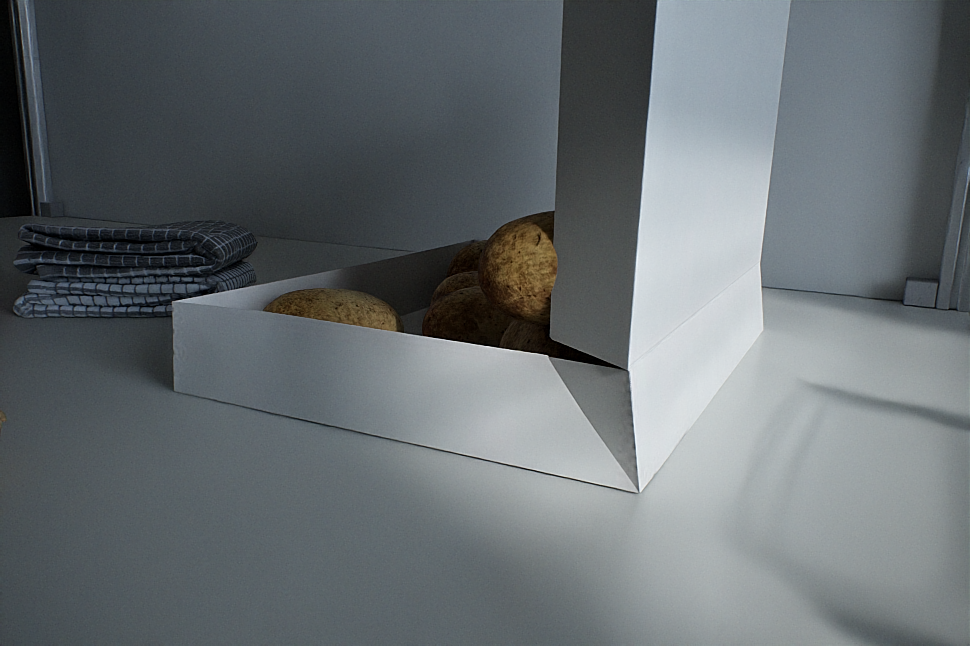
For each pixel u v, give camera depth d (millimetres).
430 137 1063
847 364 578
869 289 844
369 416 416
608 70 331
